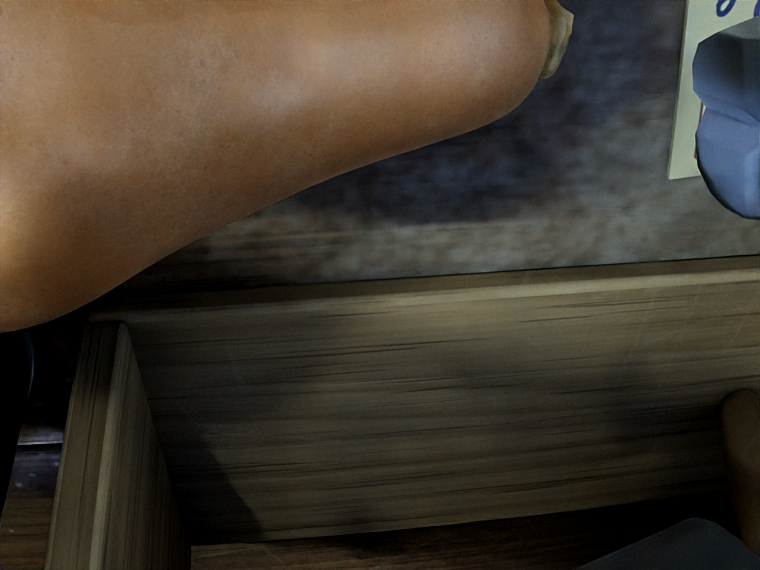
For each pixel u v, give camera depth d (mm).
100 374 172
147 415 200
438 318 197
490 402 220
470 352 206
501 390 217
